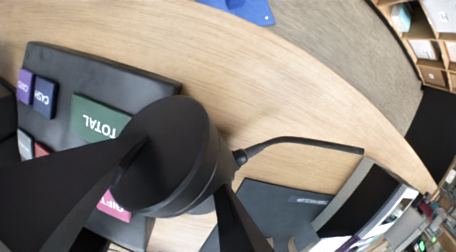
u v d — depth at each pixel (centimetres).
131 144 5.3
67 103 8.7
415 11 55.2
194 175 5.4
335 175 18.0
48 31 7.4
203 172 5.9
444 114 69.3
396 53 94.2
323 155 16.3
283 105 13.6
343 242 29.2
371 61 98.2
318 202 19.6
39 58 6.8
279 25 87.0
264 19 84.1
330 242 26.6
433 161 75.6
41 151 8.1
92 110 8.8
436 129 78.3
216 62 11.7
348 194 17.5
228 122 13.8
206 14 10.1
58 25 7.6
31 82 6.6
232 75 12.2
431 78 80.6
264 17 83.5
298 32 89.2
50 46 7.2
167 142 6.5
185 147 6.1
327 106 13.9
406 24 63.6
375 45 92.1
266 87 12.8
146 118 8.1
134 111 10.1
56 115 8.6
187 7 9.7
